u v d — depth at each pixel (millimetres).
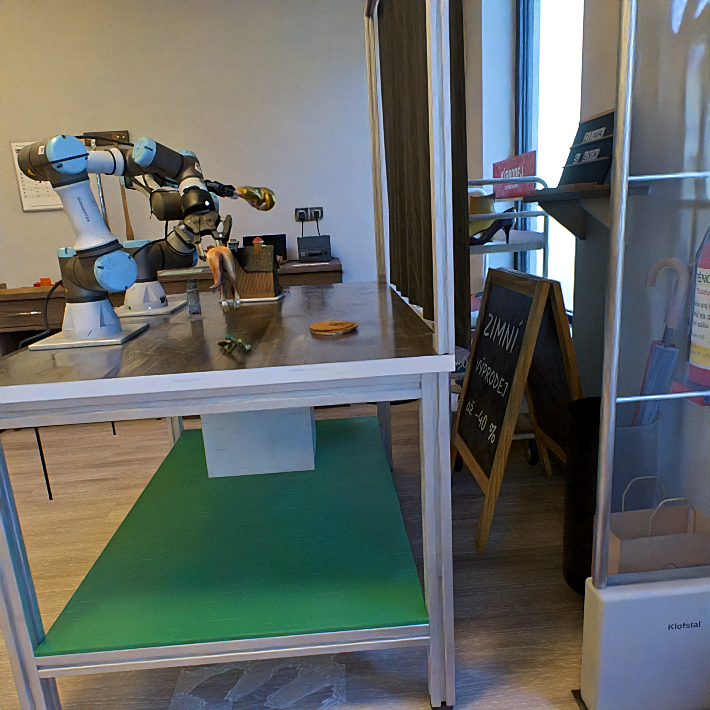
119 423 3058
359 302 1624
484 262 2791
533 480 2132
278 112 3093
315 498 1616
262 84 3054
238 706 1215
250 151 3131
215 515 1556
